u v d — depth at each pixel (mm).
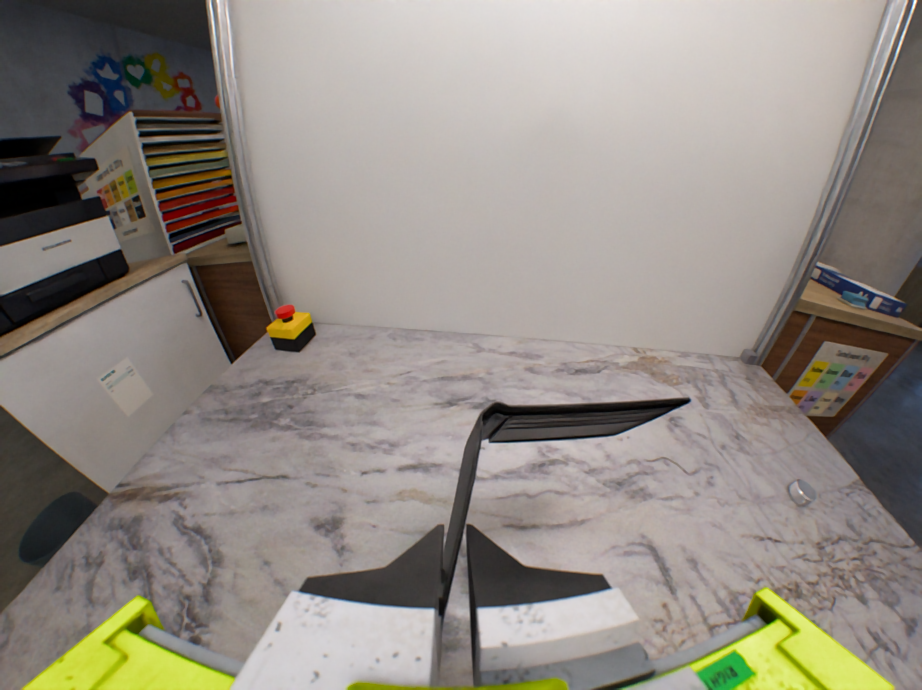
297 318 504
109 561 146
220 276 741
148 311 553
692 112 268
